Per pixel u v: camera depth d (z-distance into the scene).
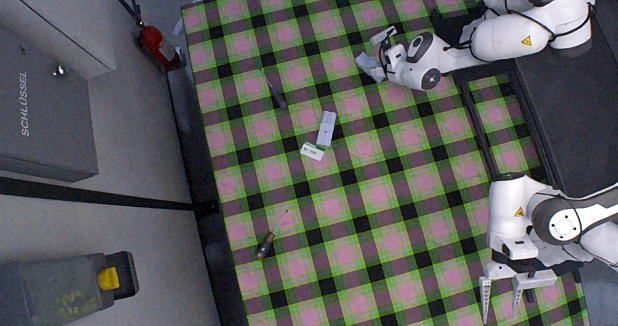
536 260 1.141
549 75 2.100
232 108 1.270
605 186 1.976
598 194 0.575
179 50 1.794
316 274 1.170
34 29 0.700
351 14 1.330
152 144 1.467
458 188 1.213
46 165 0.684
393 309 1.147
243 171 1.231
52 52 0.804
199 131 2.065
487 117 1.256
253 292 1.162
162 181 1.471
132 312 0.963
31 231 0.665
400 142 1.243
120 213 1.062
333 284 1.163
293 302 1.155
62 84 0.778
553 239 0.603
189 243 1.584
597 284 1.883
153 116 1.559
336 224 1.197
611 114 2.054
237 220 1.202
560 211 0.589
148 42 1.530
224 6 1.342
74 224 0.821
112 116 1.169
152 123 1.526
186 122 2.076
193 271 1.534
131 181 1.193
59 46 0.792
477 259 1.171
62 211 0.787
